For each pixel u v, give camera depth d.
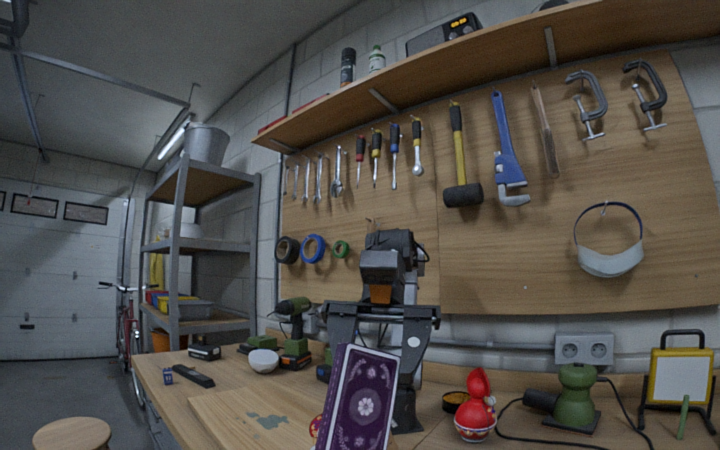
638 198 0.496
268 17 1.294
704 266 0.382
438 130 0.850
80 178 2.600
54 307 2.169
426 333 0.312
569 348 0.558
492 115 0.746
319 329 1.114
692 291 0.394
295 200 1.235
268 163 1.493
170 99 1.567
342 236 1.040
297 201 1.226
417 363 0.282
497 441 0.426
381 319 0.356
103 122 2.027
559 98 0.629
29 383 1.422
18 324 1.782
